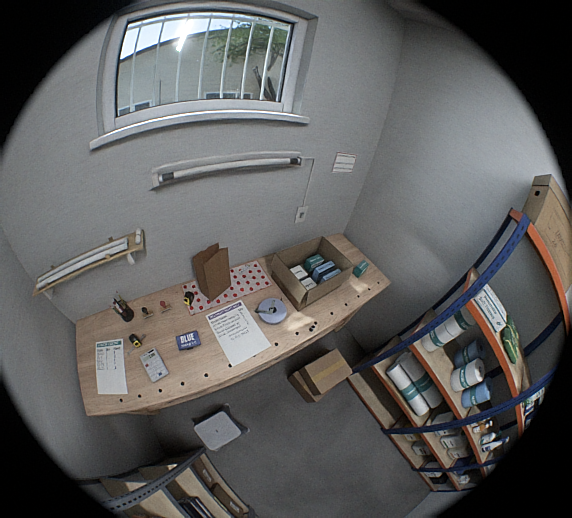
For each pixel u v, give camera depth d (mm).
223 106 535
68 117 163
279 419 1212
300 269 1125
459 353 691
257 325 901
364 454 945
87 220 463
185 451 855
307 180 961
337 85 578
